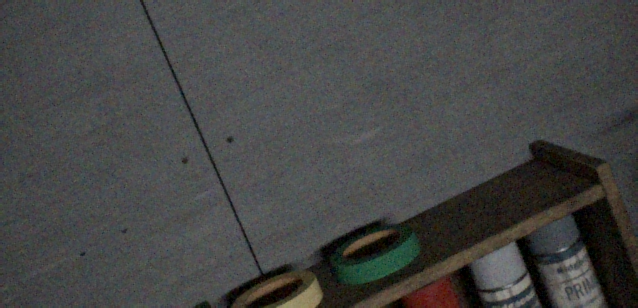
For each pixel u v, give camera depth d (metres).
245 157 1.661
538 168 1.714
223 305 1.681
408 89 1.703
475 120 1.733
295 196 1.685
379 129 1.701
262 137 1.663
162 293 1.659
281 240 1.689
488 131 1.740
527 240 1.683
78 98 1.598
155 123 1.626
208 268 1.669
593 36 1.759
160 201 1.641
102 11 1.590
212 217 1.661
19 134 1.586
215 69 1.635
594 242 1.689
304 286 1.568
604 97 1.776
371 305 1.528
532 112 1.752
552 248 1.662
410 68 1.700
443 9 1.700
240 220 1.671
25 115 1.585
